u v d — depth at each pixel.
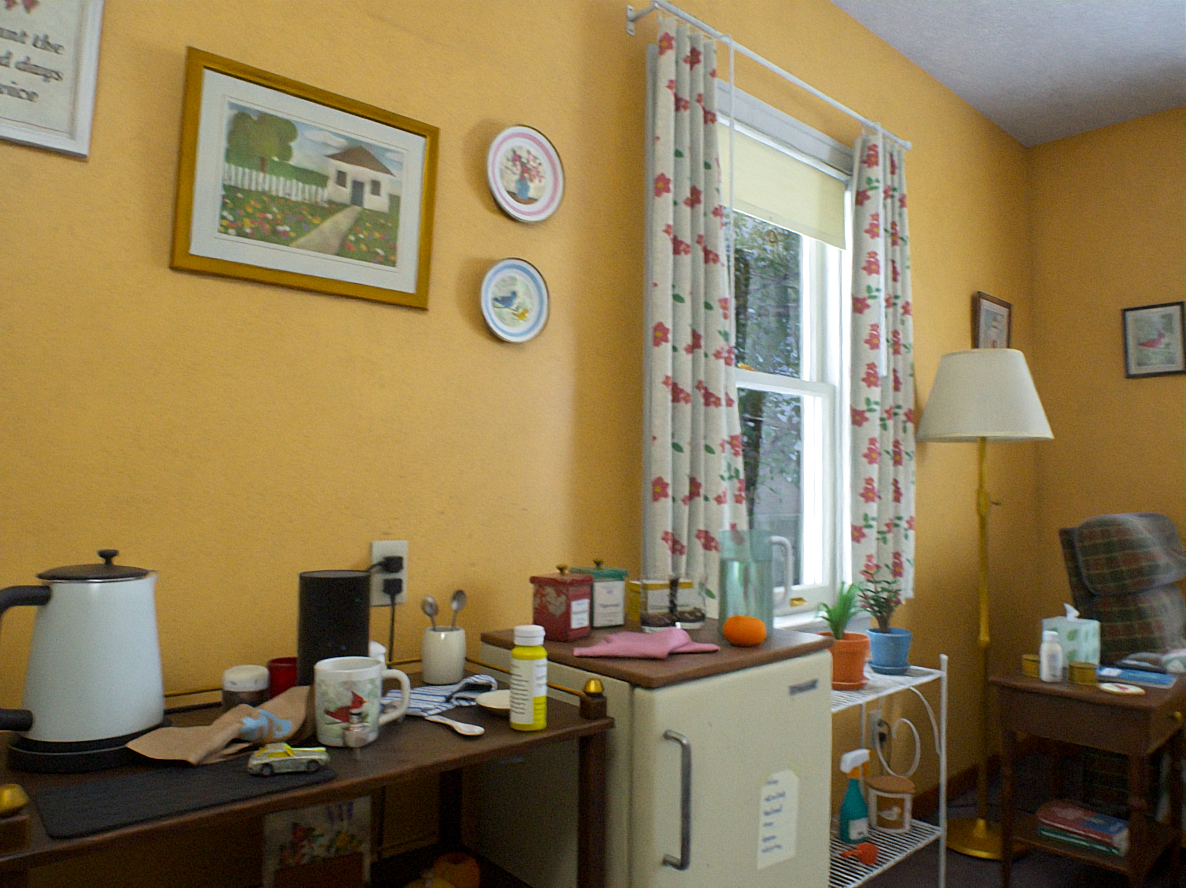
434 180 1.493
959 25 2.600
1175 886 2.151
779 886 1.342
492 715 1.158
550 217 1.716
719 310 1.888
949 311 2.949
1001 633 3.171
